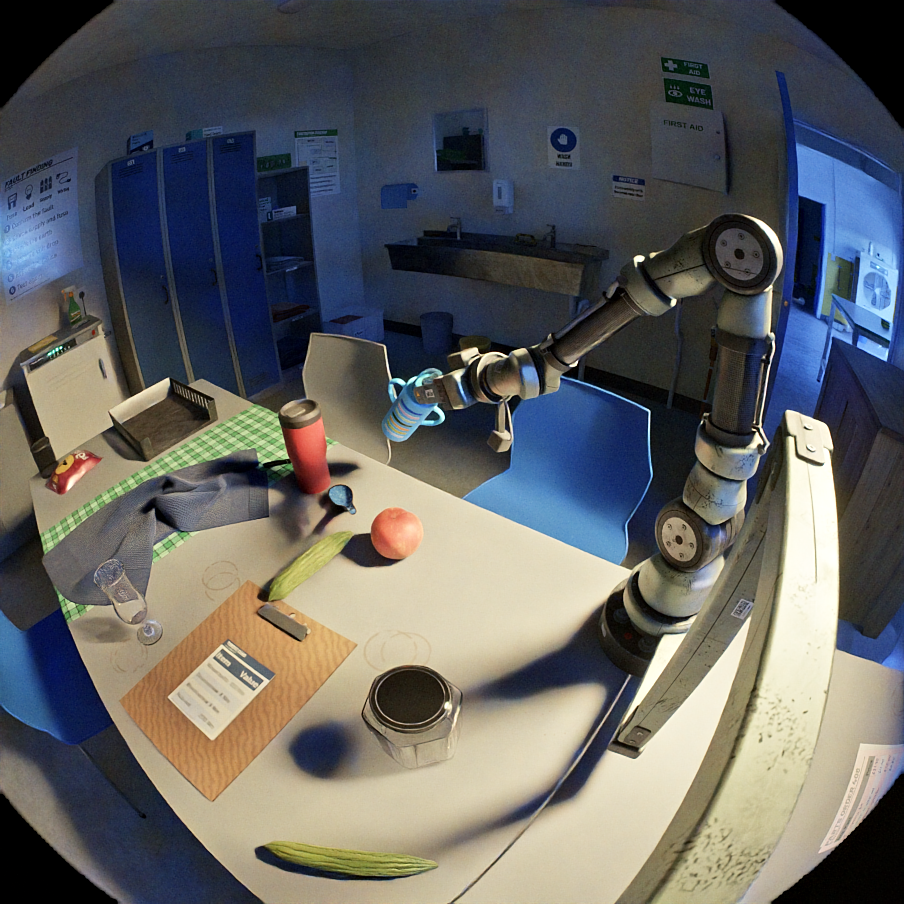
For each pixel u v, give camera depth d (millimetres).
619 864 302
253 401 2854
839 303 2366
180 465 1001
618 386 2874
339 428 1605
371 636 627
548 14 1686
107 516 830
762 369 354
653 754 431
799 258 7293
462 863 333
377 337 3672
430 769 449
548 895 280
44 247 1568
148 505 856
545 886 293
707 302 2231
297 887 285
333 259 3478
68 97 1083
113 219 1622
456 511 854
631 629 558
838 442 1295
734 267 308
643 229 2261
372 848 350
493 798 411
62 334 1645
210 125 2112
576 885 287
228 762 428
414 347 3550
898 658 555
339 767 447
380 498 891
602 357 2852
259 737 470
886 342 1722
